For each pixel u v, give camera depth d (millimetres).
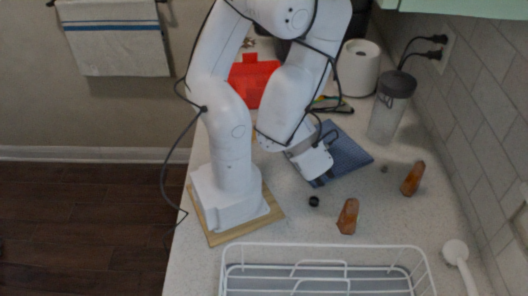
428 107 938
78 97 1790
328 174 709
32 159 2109
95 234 1754
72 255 1670
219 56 629
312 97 589
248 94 968
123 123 1908
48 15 1474
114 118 1884
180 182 1985
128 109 1837
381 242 708
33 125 1938
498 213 627
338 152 874
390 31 1216
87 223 1800
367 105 1024
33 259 1648
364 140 920
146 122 1898
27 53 1609
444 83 852
